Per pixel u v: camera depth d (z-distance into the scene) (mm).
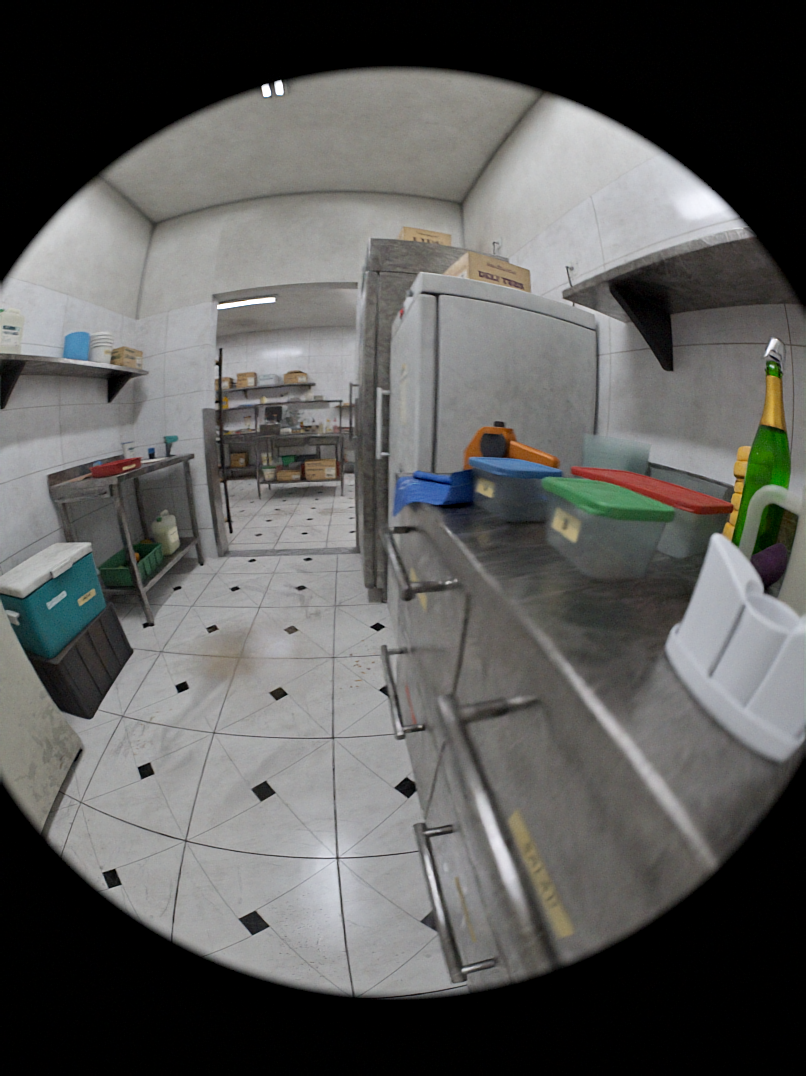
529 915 75
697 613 131
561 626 197
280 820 639
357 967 228
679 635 146
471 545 339
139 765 671
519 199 987
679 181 230
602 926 56
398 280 1245
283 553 2490
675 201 295
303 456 6162
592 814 116
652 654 156
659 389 650
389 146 998
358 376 2015
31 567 699
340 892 446
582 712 136
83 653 835
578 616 207
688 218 296
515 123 644
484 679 299
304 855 542
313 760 868
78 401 1213
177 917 236
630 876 66
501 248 1317
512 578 266
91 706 786
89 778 524
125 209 867
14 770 248
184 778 691
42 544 1013
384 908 407
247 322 4580
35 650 645
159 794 600
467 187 1413
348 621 1666
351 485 5115
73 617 831
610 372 835
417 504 547
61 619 758
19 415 750
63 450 1152
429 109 635
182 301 1643
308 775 809
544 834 154
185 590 1842
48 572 713
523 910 79
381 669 1326
